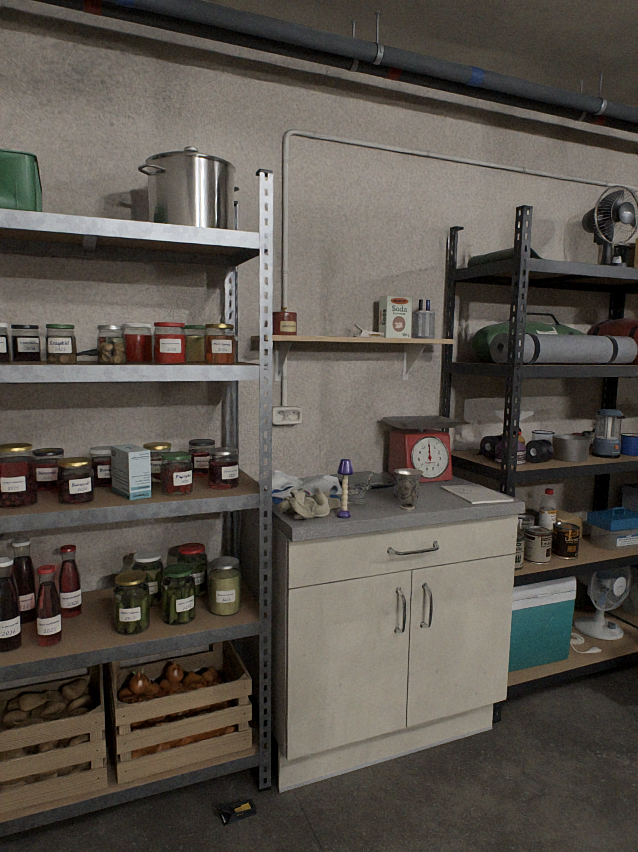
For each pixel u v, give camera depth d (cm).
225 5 172.5
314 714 168.9
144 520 193.2
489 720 205.3
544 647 223.2
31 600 163.5
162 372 147.8
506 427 195.9
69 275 174.8
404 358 223.2
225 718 170.3
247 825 163.1
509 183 231.9
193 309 190.3
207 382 195.3
